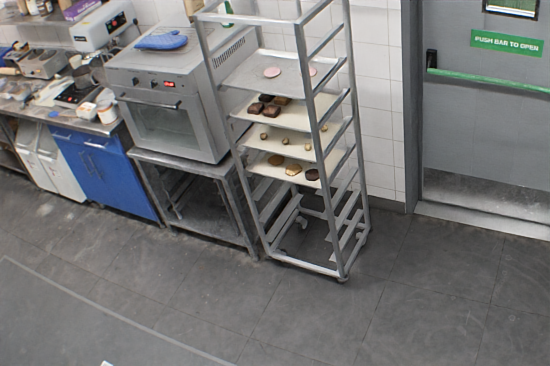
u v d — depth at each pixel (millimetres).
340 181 3155
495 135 2740
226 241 3000
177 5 2523
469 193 3104
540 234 3051
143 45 2151
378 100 2620
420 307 2680
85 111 2411
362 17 2294
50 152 2810
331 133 2279
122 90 2196
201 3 2320
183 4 2270
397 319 2624
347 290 2757
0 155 3352
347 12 1956
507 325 2594
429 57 2458
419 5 2310
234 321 2586
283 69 2079
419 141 2912
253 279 2796
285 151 2187
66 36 2951
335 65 2053
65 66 2978
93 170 2755
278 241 2827
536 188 2918
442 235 3054
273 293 2730
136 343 2439
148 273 2796
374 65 2471
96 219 3112
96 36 2252
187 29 2337
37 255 2849
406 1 2173
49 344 2369
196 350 2438
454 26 2351
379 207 3201
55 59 2847
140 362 2356
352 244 2999
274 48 2564
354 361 2439
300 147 2207
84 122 2453
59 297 2616
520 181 2917
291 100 2191
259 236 2856
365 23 2313
